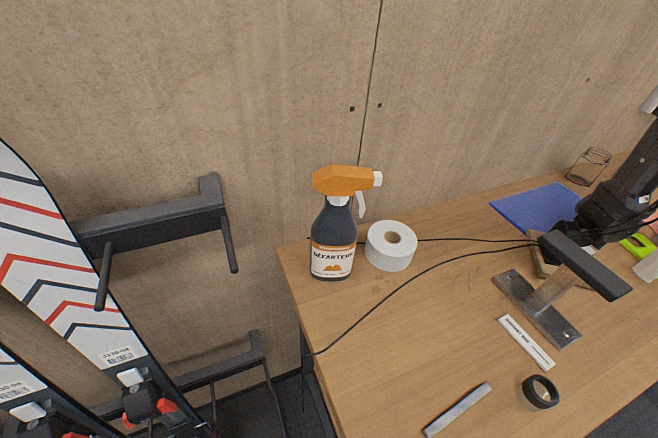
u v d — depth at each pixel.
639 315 0.540
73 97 0.320
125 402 0.473
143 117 0.362
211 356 0.854
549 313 0.524
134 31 0.303
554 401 0.392
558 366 0.467
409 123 0.540
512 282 0.572
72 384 0.684
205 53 0.342
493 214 0.738
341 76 0.427
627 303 0.559
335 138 0.499
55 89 0.309
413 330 0.505
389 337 0.494
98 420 0.548
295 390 1.213
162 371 0.533
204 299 0.658
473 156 0.687
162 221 0.366
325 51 0.394
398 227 0.619
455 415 0.402
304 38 0.373
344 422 0.401
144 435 1.043
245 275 0.656
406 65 0.456
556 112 0.699
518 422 0.408
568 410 0.420
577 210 0.565
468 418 0.410
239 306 0.732
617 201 0.486
